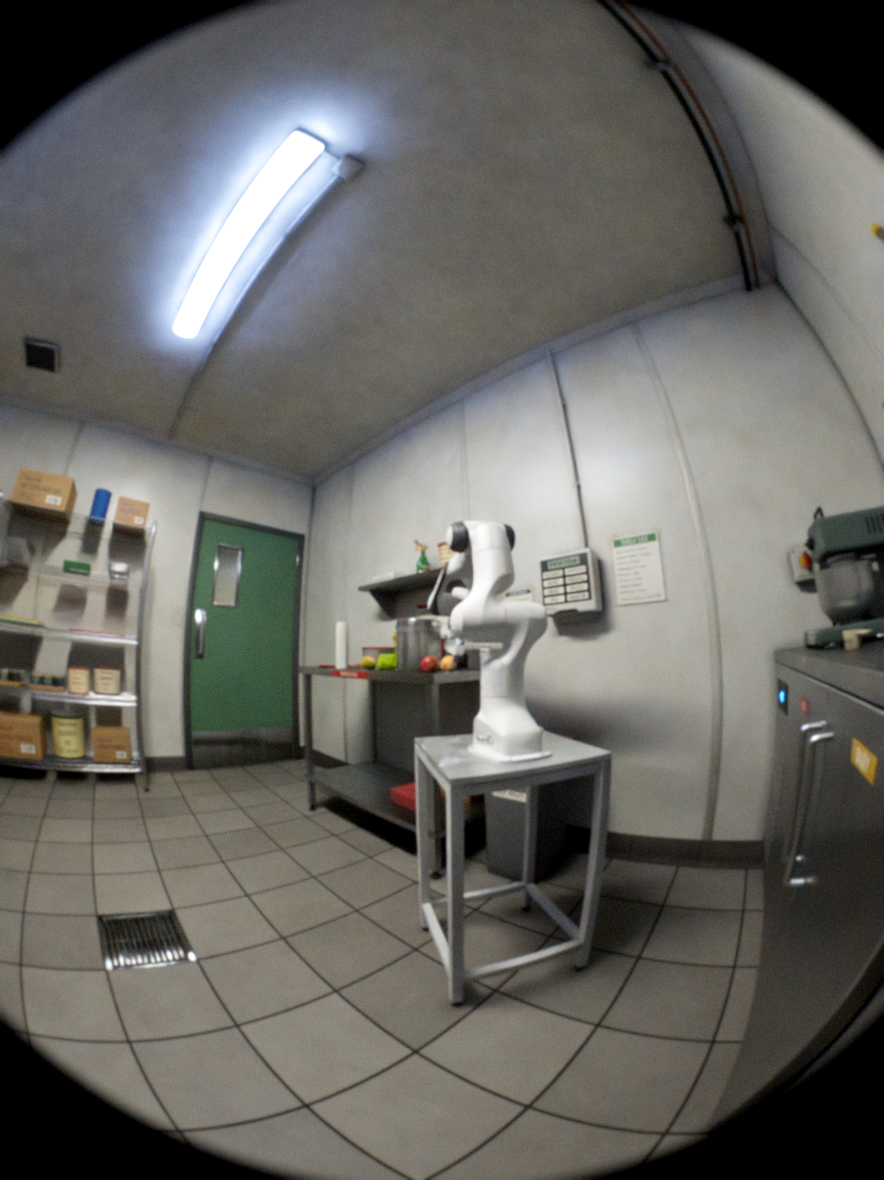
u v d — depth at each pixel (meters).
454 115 0.550
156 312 1.259
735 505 1.166
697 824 1.058
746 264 0.889
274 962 0.624
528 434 1.895
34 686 1.304
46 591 1.638
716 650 1.164
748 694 1.050
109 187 0.434
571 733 1.520
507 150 0.700
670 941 0.621
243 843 1.348
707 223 0.809
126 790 1.575
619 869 1.126
